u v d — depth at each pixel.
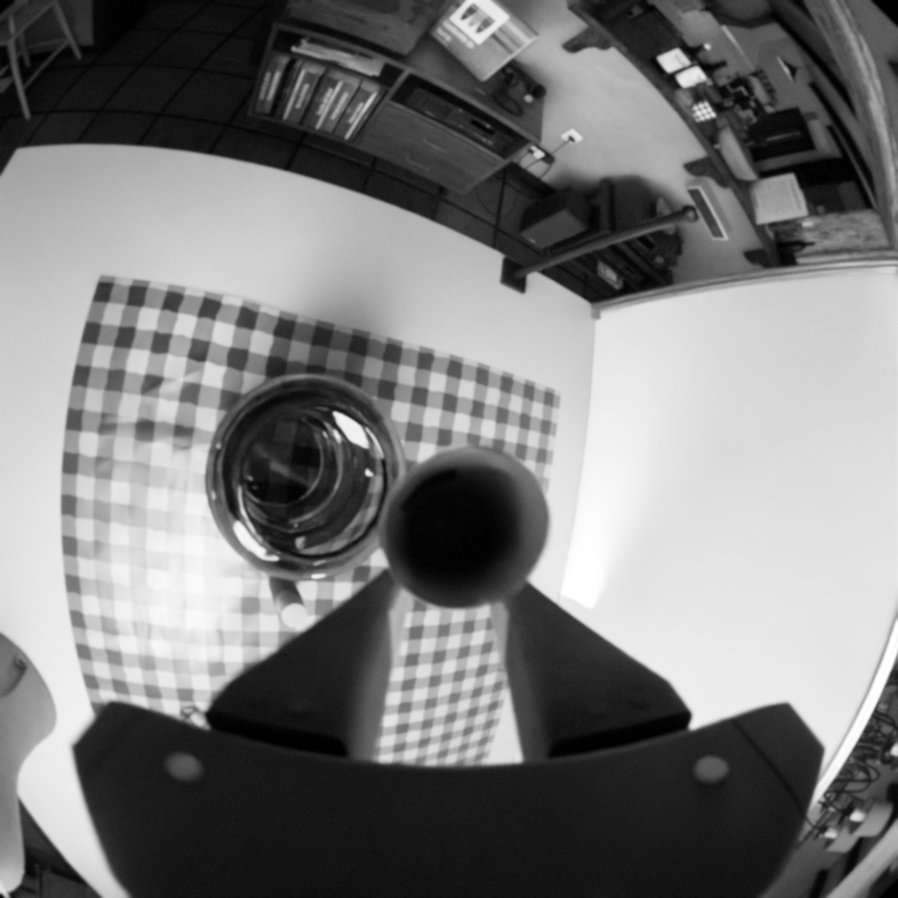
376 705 0.083
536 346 0.758
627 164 1.545
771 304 0.485
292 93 0.957
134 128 0.843
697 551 0.585
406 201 1.552
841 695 0.272
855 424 0.351
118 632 0.392
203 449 0.465
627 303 0.758
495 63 0.875
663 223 0.422
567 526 0.838
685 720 0.054
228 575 0.487
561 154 1.627
